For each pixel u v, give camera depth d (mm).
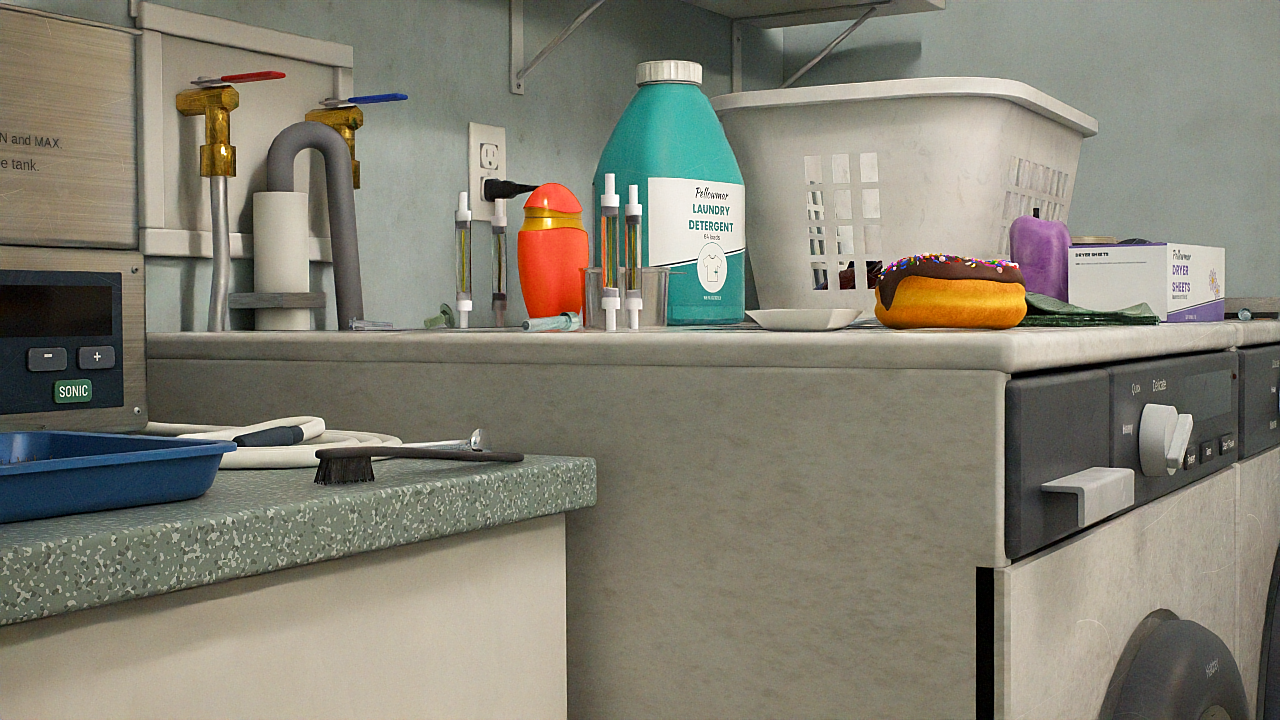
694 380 1001
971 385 908
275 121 1551
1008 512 903
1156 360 1214
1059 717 989
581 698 1053
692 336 1004
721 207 1610
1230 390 1444
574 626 1054
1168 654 1132
